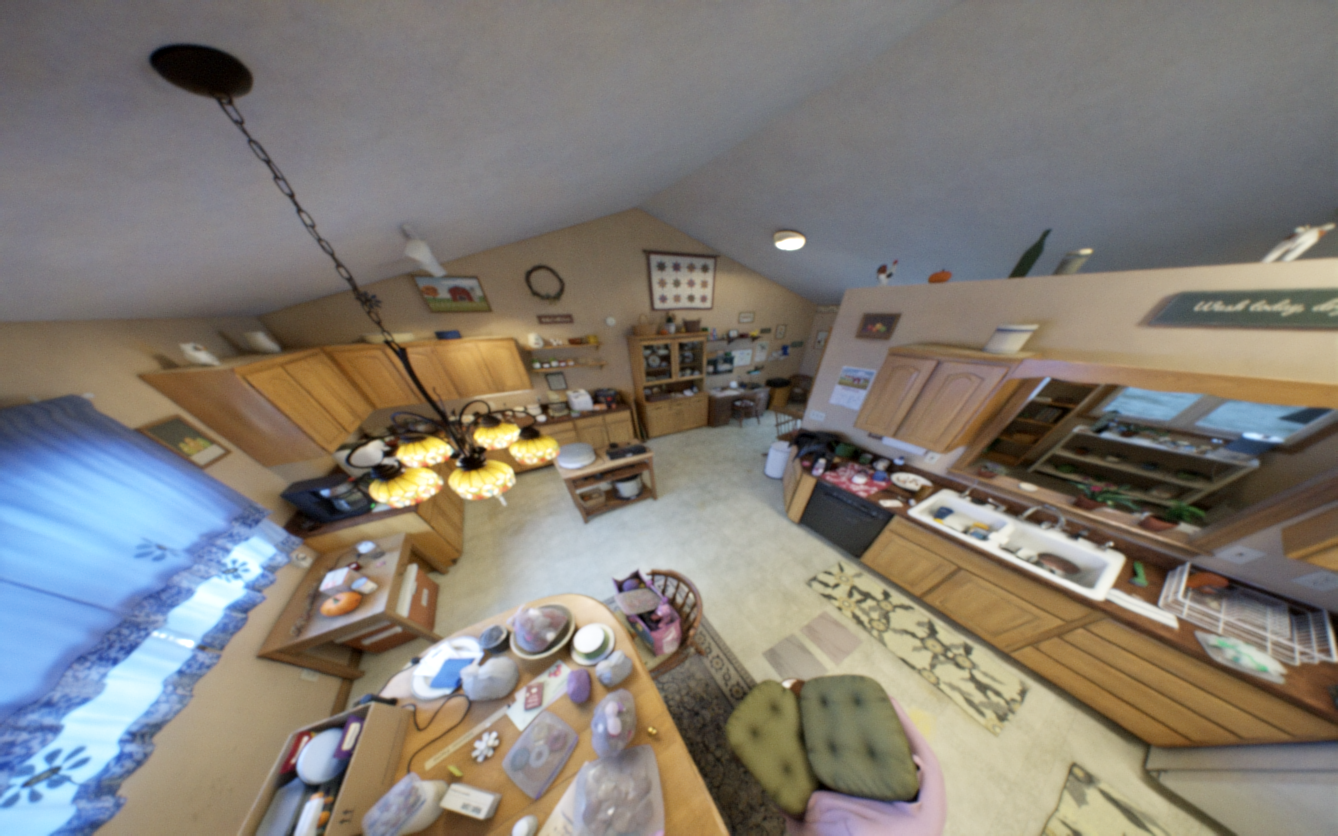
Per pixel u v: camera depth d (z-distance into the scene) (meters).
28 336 1.142
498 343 3.089
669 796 0.901
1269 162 1.402
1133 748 1.427
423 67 0.611
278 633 1.441
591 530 2.904
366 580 1.617
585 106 0.952
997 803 1.279
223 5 0.409
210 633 1.204
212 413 1.611
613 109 1.027
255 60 0.493
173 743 1.024
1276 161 1.391
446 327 3.036
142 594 1.056
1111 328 1.344
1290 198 1.552
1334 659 1.011
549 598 1.527
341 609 1.490
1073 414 3.459
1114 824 1.218
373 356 2.675
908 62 1.318
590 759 0.978
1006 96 1.367
